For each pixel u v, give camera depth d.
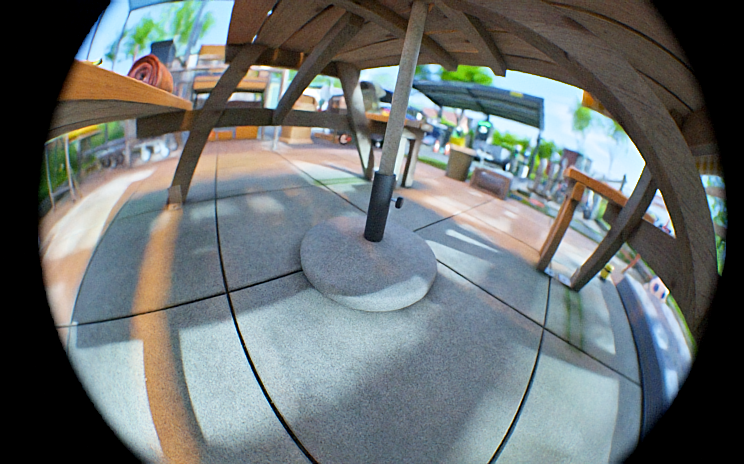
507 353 0.331
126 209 0.399
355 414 0.206
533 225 1.248
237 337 0.269
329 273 0.432
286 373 0.243
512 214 1.374
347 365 0.289
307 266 0.446
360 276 0.437
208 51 1.335
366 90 2.584
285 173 1.203
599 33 0.096
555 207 2.432
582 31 0.075
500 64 0.434
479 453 0.133
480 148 5.981
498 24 0.168
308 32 0.499
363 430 0.182
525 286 0.574
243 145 1.973
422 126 1.145
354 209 0.895
